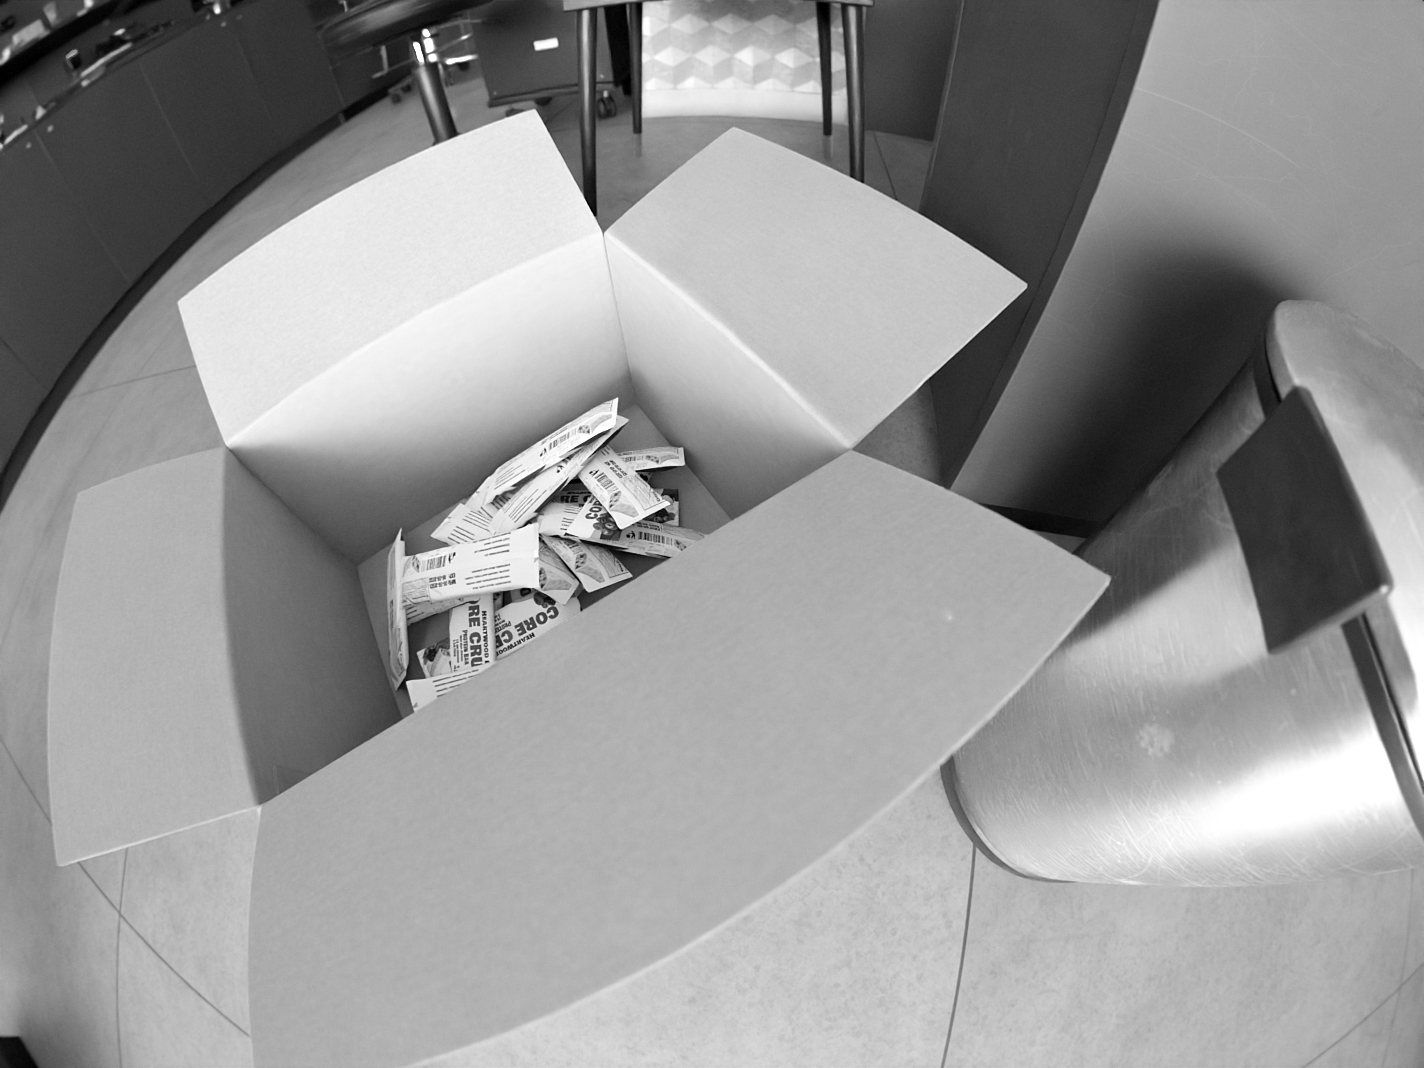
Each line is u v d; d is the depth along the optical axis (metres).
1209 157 0.127
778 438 0.318
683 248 0.334
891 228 0.272
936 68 0.822
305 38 1.261
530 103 1.312
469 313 0.363
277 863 0.146
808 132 0.998
